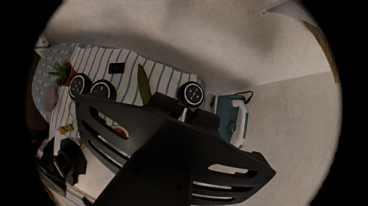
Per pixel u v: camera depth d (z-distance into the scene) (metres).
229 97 0.371
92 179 0.266
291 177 0.125
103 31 0.238
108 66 0.258
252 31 0.165
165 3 0.151
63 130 0.132
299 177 0.092
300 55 0.114
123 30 0.252
